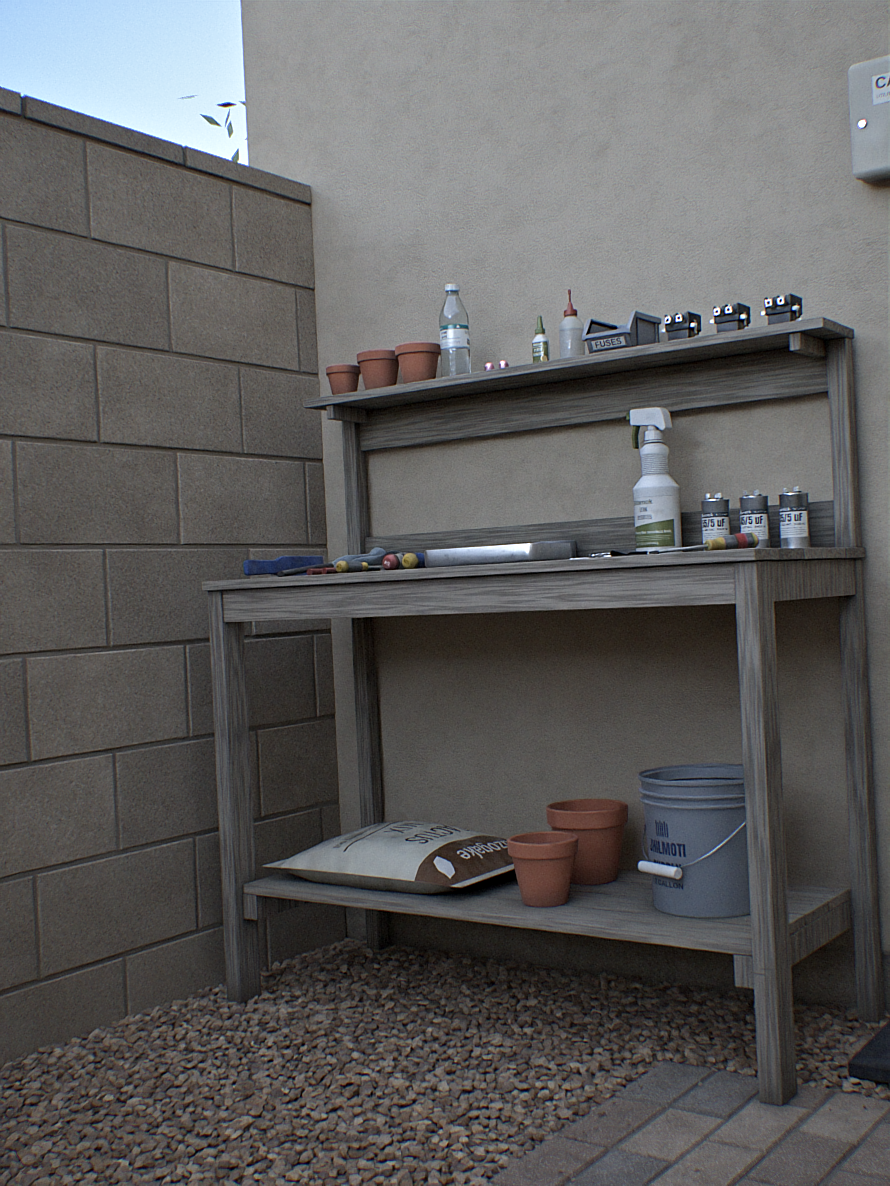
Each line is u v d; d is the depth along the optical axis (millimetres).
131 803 2748
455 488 3048
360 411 3098
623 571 2241
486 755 3020
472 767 3043
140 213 2827
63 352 2653
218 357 2995
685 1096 2176
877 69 2412
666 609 2754
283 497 3149
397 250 3123
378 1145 2027
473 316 3006
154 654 2813
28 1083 2360
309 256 3254
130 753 2750
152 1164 2002
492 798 3014
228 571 2994
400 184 3112
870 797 2483
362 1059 2399
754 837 2117
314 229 3265
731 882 2318
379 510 3175
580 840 2609
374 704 3162
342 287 3220
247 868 2806
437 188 3052
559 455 2889
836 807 2561
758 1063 2124
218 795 2794
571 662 2886
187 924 2858
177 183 2915
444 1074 2319
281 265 3172
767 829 2104
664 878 2364
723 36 2647
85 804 2656
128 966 2727
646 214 2754
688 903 2333
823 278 2546
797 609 2594
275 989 2874
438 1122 2103
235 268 3054
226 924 2792
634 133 2764
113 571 2733
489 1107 2157
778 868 2126
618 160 2787
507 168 2943
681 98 2702
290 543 3164
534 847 2437
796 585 2242
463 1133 2057
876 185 2483
